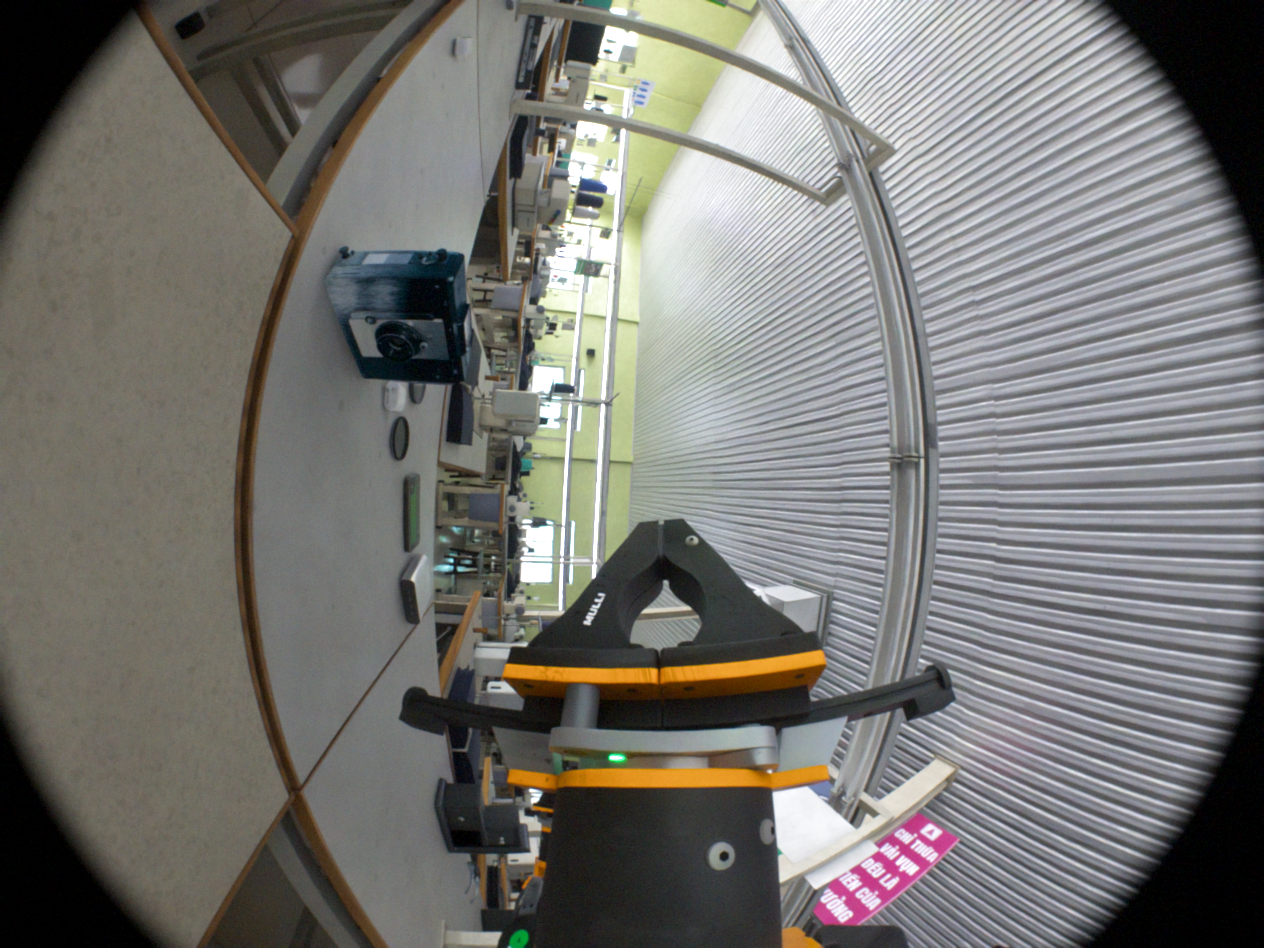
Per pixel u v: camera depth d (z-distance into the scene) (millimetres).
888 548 918
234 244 139
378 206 339
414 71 267
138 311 77
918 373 920
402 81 256
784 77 680
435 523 3604
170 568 114
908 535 854
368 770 340
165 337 102
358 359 382
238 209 130
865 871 1259
